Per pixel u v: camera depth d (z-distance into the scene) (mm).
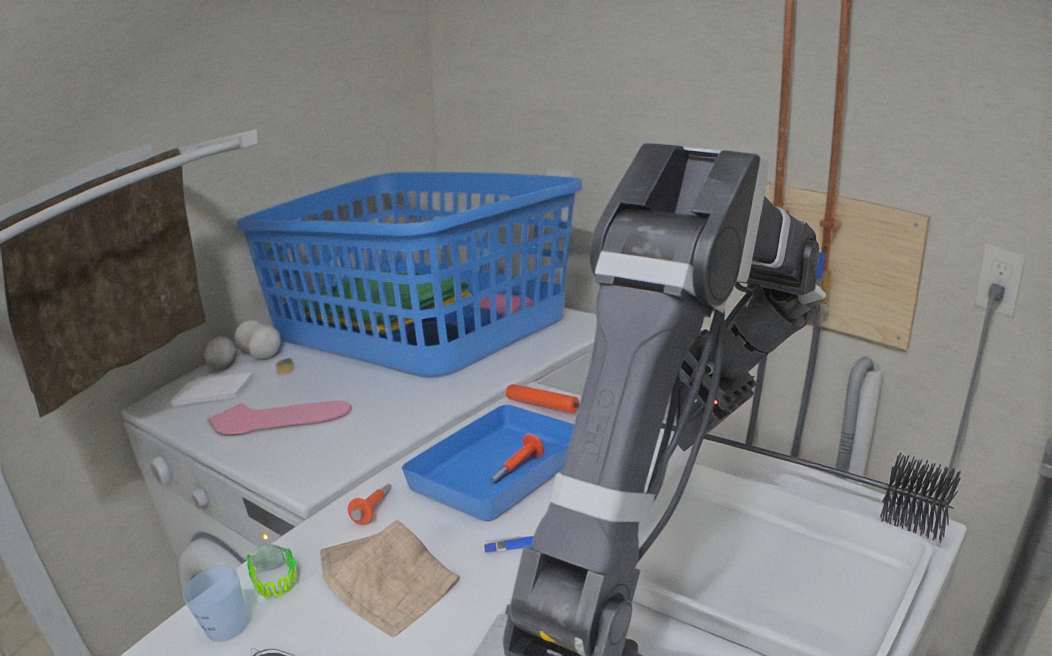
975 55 878
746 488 859
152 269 883
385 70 1319
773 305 704
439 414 1057
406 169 1527
